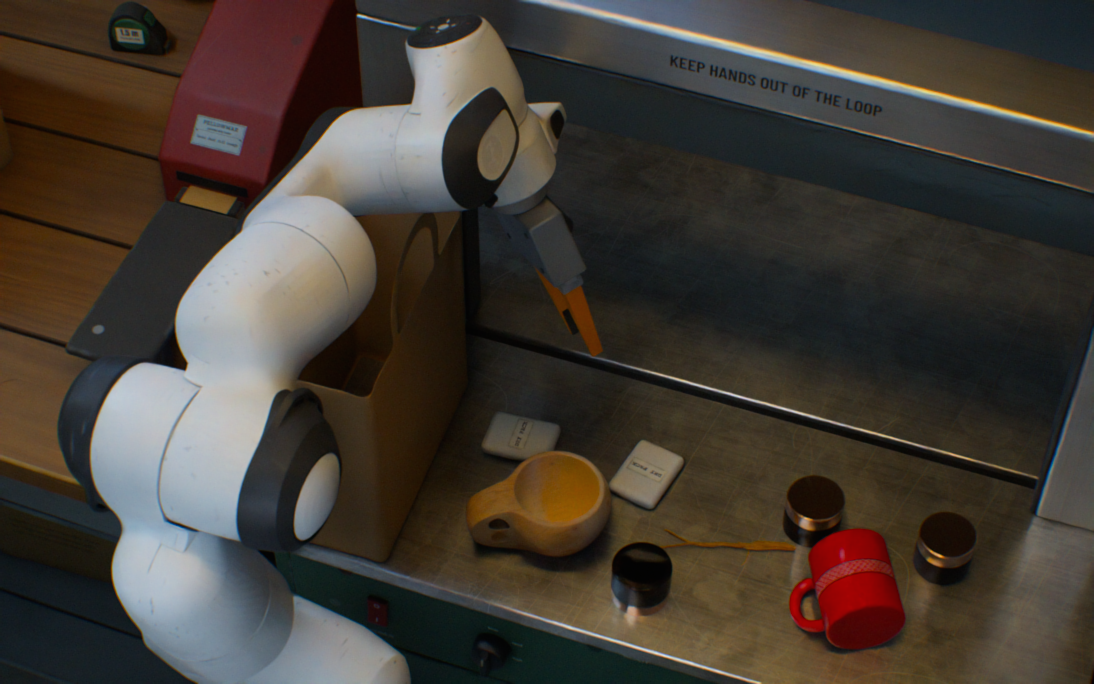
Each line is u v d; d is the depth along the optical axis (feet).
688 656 6.565
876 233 7.814
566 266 6.198
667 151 8.109
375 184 5.724
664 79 6.043
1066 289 7.625
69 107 8.296
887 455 7.104
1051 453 6.664
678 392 7.293
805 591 6.678
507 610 6.692
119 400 4.828
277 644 5.318
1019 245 7.776
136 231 7.822
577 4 5.974
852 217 7.870
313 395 4.882
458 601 6.758
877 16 7.656
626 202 7.920
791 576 6.770
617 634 6.621
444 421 7.119
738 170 8.039
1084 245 8.132
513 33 6.120
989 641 6.593
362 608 7.120
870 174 8.273
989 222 8.230
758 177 8.014
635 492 6.937
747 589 6.736
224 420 4.766
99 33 8.605
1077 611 6.666
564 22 6.014
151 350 7.077
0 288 7.628
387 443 6.469
